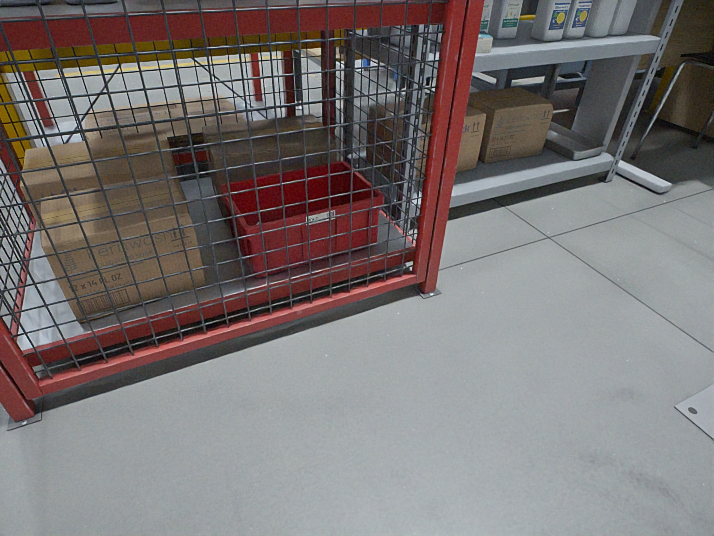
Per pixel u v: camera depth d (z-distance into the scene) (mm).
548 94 2001
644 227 1549
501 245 1440
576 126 2006
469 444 883
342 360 1046
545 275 1320
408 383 997
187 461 841
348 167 1249
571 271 1339
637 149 1981
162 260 965
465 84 907
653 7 1602
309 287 1115
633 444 890
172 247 961
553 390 991
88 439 871
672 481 831
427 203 1051
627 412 949
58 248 846
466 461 854
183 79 2856
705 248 1454
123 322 960
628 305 1223
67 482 804
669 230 1538
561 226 1541
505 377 1017
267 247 1040
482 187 1542
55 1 733
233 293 1043
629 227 1547
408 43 1275
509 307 1205
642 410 954
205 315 1023
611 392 990
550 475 836
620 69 1762
